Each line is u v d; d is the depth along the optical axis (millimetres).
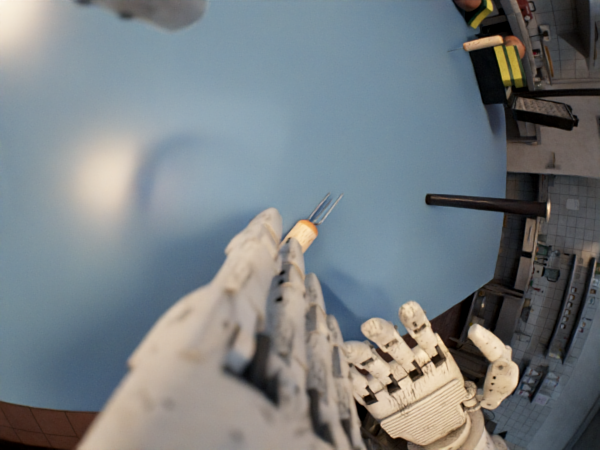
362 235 208
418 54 243
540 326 2097
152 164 112
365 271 217
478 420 125
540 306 2168
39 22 52
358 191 199
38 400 68
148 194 113
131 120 101
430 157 269
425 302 312
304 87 158
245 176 143
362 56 187
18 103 59
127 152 103
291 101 153
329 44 165
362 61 187
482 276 536
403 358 137
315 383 57
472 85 379
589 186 1664
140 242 113
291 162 160
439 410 127
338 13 166
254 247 65
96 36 77
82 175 90
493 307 2806
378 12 195
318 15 155
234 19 121
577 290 1718
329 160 178
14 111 59
